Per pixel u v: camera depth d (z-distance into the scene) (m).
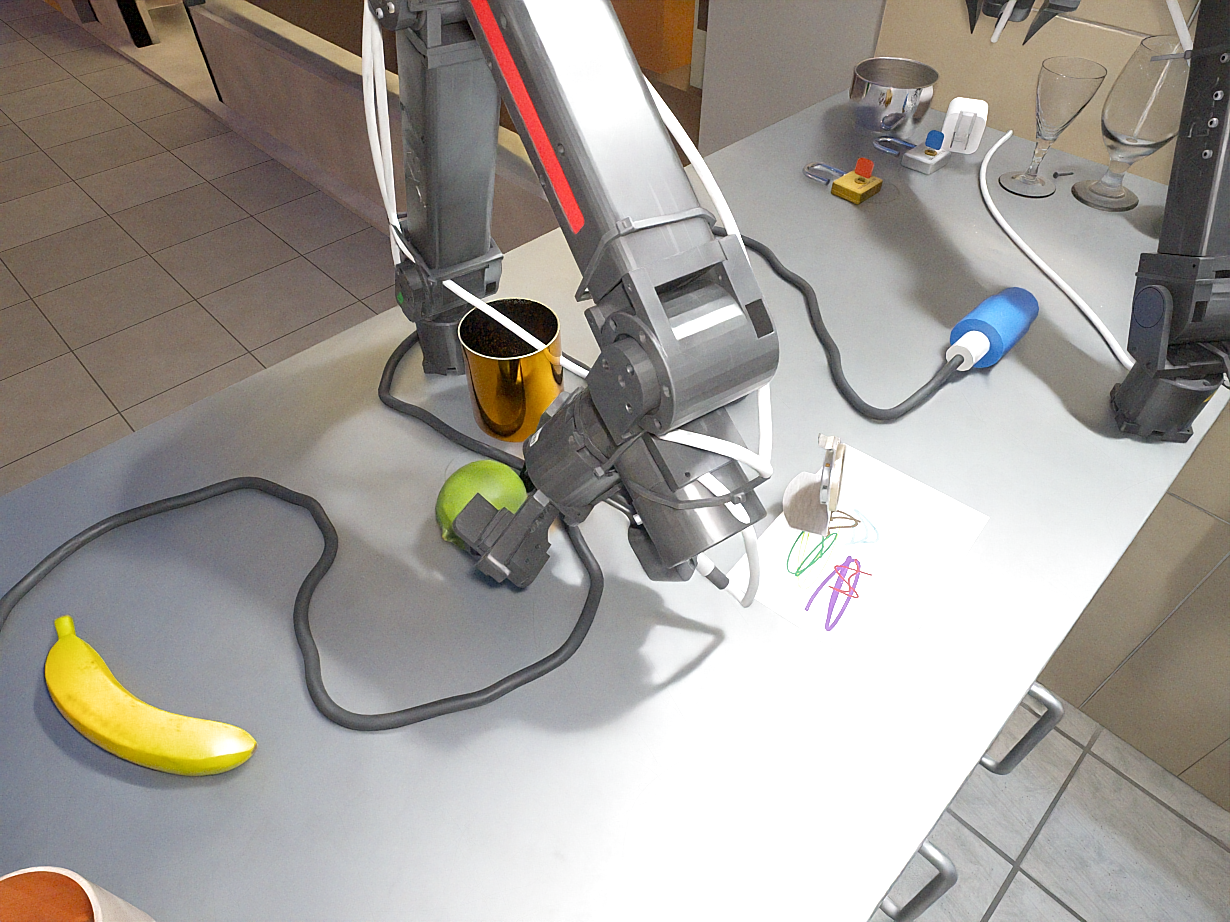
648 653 0.510
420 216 0.554
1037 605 0.536
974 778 1.512
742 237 0.856
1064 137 1.076
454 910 0.405
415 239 0.591
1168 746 1.489
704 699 0.488
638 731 0.473
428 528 0.582
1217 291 0.578
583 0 0.335
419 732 0.472
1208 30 0.549
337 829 0.433
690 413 0.342
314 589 0.540
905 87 1.078
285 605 0.535
